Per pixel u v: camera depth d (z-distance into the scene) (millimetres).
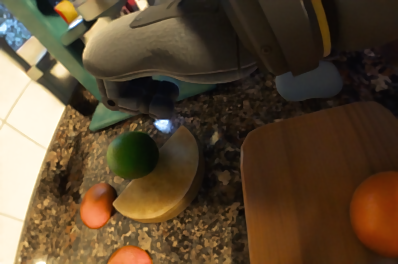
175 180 217
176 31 70
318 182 168
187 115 305
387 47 1210
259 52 67
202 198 222
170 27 71
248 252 172
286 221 161
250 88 287
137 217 208
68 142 384
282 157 196
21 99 310
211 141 262
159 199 211
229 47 67
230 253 178
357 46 60
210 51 68
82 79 336
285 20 53
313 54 61
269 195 180
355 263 119
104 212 251
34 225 257
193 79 77
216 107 291
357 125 178
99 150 347
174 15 72
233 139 250
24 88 320
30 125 320
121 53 78
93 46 83
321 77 221
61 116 395
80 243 249
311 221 152
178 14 71
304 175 177
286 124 214
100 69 83
